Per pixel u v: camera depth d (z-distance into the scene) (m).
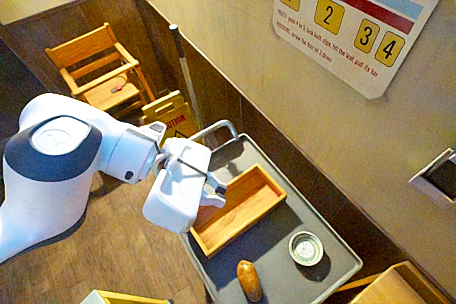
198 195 0.393
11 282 1.534
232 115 1.143
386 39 0.379
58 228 0.349
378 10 0.368
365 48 0.416
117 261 1.543
